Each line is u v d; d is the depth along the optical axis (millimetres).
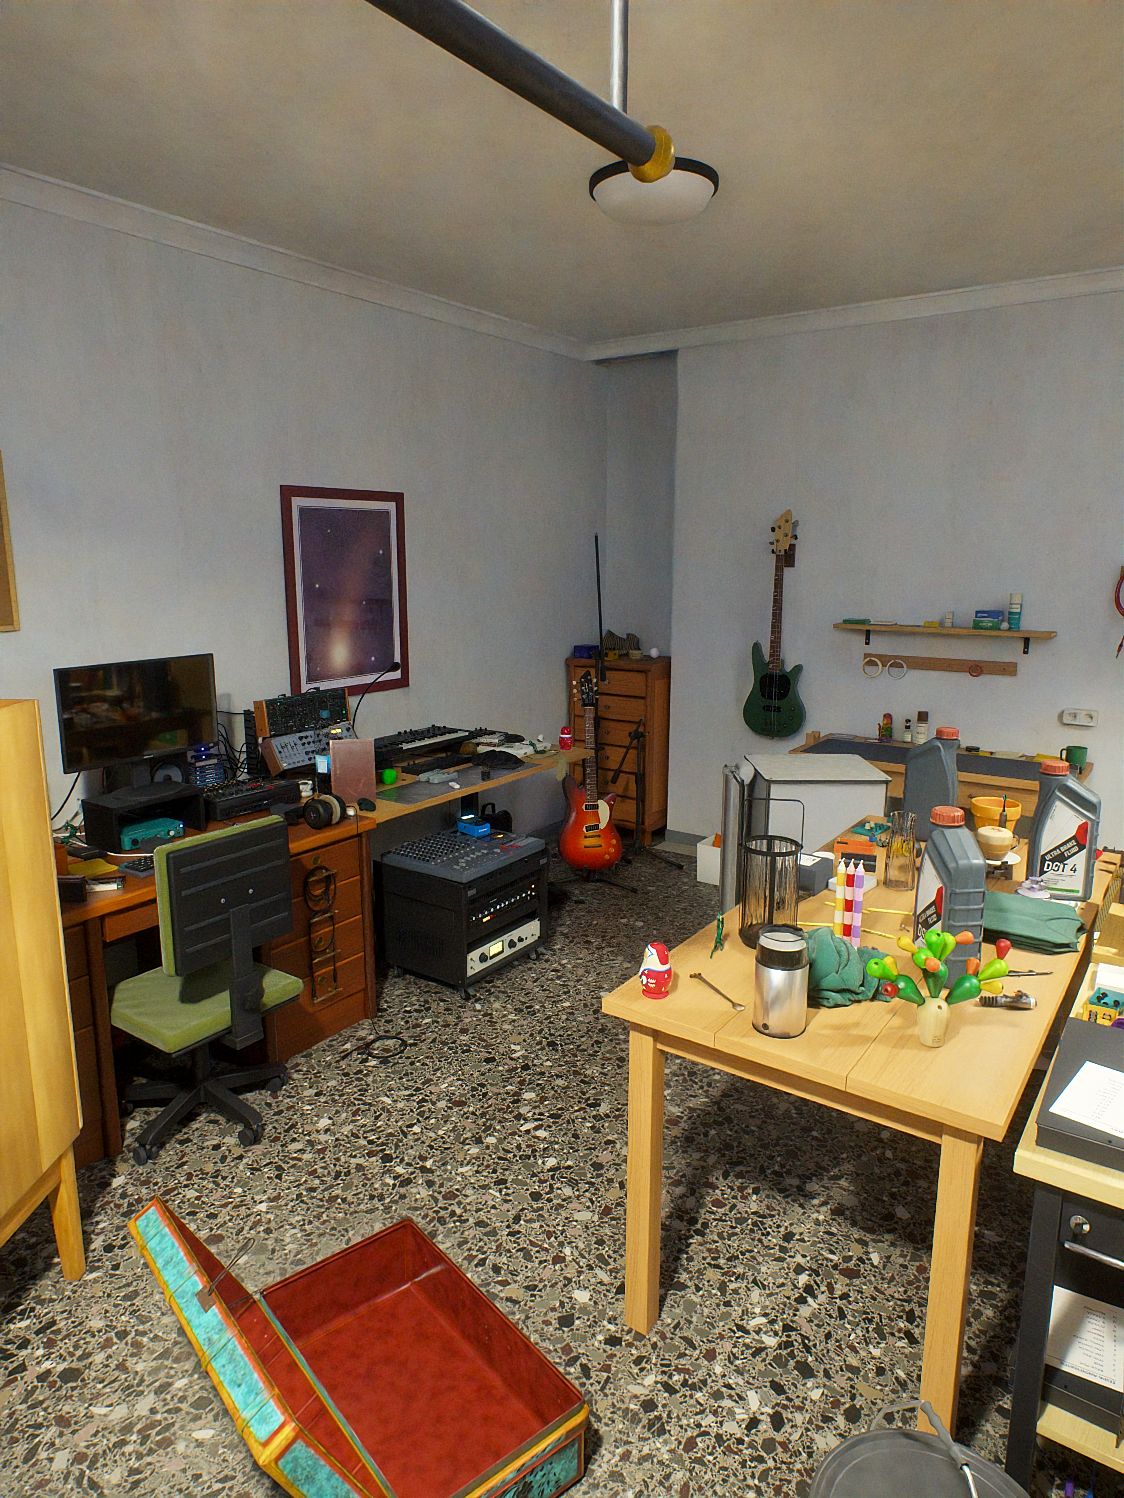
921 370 4439
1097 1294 1843
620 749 5522
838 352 4641
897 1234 2405
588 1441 1847
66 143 2715
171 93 2415
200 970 2933
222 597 3714
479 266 3898
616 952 4080
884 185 3024
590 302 4469
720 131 2633
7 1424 1882
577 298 4397
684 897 4722
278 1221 2449
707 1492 1748
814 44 2177
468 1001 3638
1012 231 3462
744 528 5060
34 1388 1963
